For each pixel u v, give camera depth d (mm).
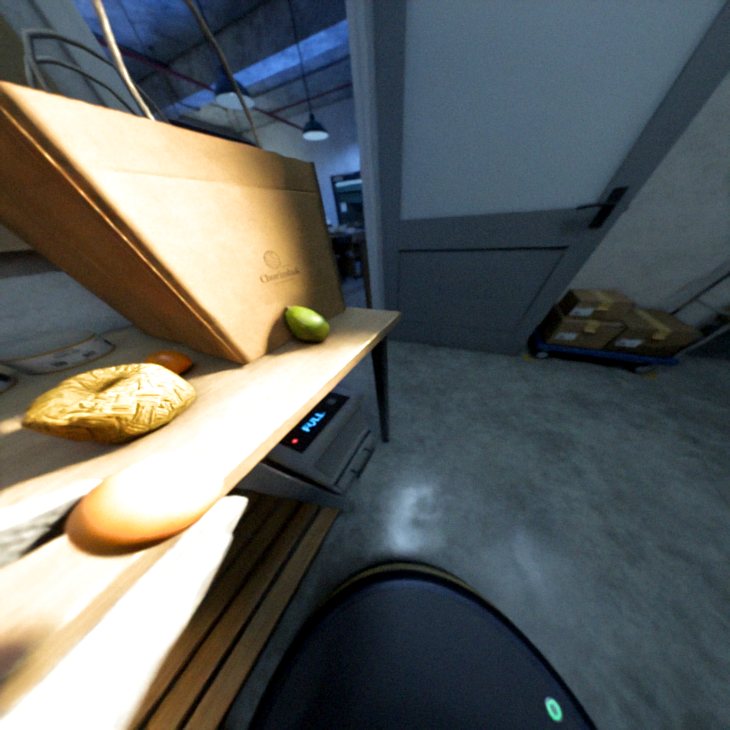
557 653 468
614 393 1119
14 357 273
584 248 905
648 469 785
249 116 175
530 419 1008
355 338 299
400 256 1220
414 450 905
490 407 1086
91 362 284
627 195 753
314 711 319
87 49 159
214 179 168
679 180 896
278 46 2351
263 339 262
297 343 296
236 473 149
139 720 337
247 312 233
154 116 3453
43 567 105
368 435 820
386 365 495
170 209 152
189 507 70
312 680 342
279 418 179
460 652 356
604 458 829
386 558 618
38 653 85
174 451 157
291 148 4764
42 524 61
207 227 174
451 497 744
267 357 268
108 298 294
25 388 240
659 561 580
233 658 381
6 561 56
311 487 338
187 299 180
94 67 284
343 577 589
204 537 63
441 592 415
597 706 416
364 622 388
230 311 215
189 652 390
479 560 603
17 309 299
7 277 285
